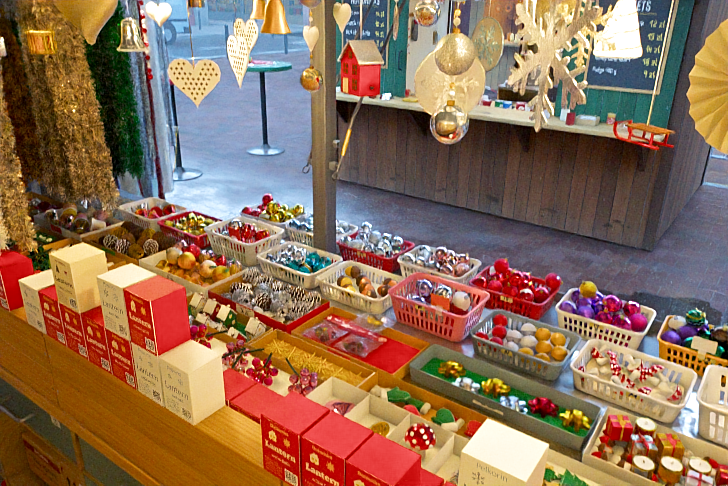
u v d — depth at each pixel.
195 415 1.006
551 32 0.645
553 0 0.636
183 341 1.049
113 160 2.414
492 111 4.950
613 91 4.442
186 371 0.973
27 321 1.316
